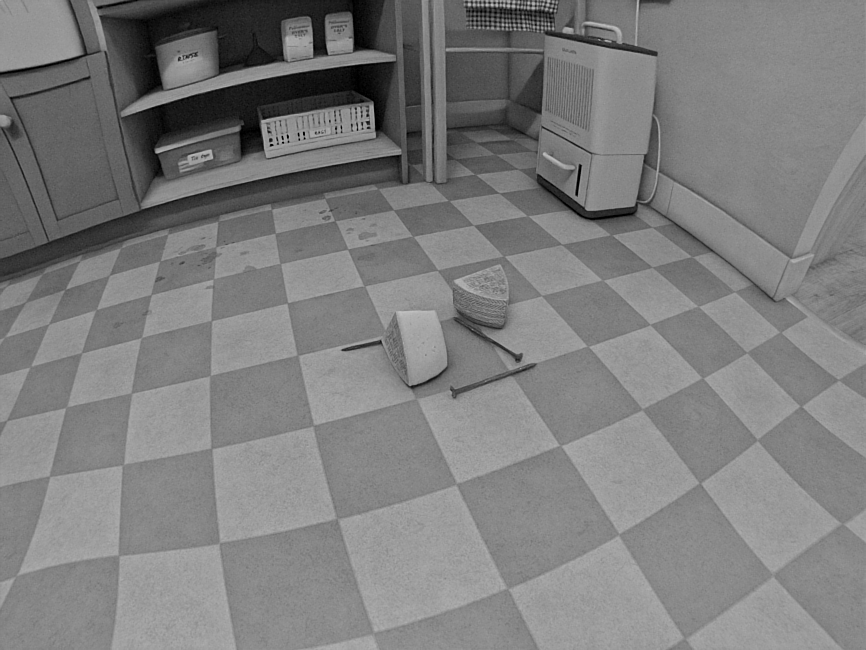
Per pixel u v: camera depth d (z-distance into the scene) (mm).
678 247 1063
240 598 446
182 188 1202
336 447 638
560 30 1404
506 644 398
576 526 514
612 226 1152
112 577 442
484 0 1070
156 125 1395
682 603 400
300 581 472
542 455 610
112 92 915
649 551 466
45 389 718
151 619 406
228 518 539
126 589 432
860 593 385
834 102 631
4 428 630
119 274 1063
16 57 760
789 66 682
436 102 1235
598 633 392
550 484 571
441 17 1082
